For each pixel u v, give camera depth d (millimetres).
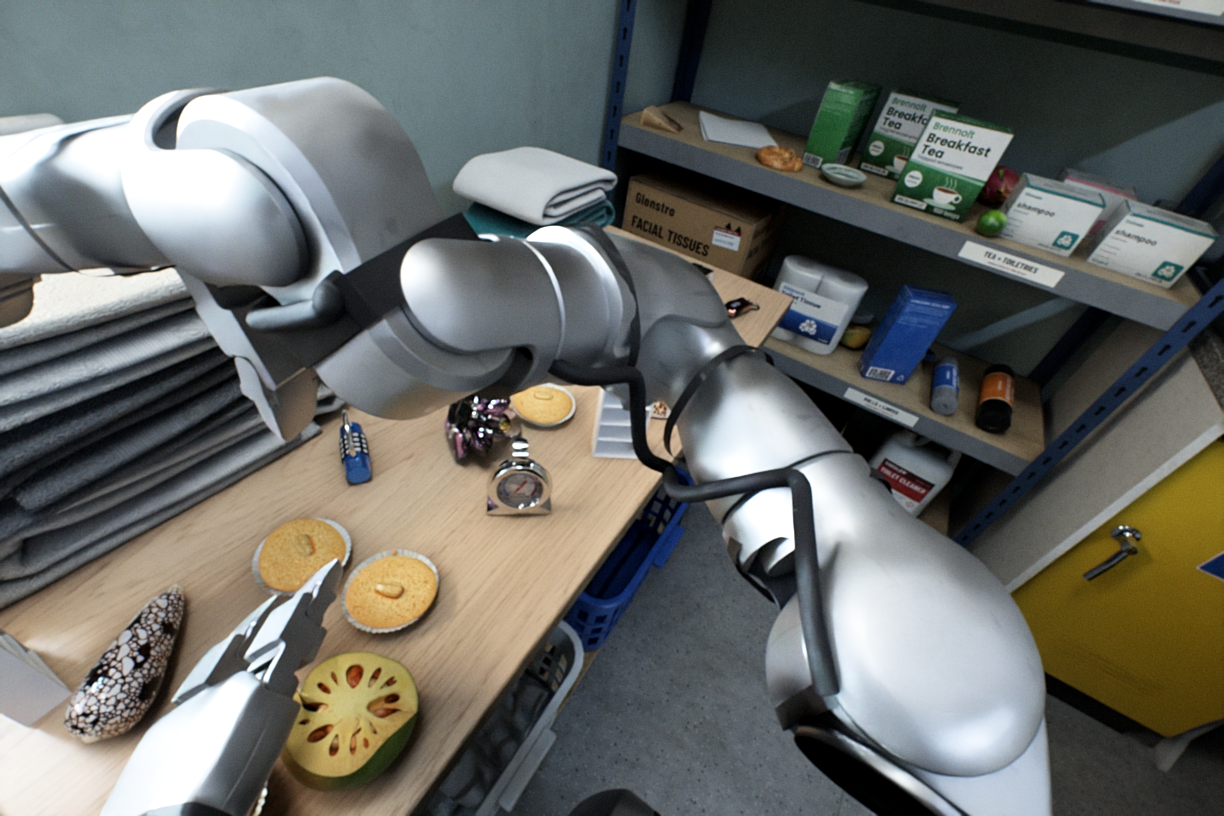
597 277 205
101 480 384
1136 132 1091
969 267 1371
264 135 124
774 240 1479
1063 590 1131
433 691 382
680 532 1061
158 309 379
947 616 159
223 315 191
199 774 228
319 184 129
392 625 400
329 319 130
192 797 223
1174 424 907
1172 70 1023
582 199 801
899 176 1105
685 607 1377
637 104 1364
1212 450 865
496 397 194
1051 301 1319
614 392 274
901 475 1425
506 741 959
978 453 1203
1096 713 1300
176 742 247
